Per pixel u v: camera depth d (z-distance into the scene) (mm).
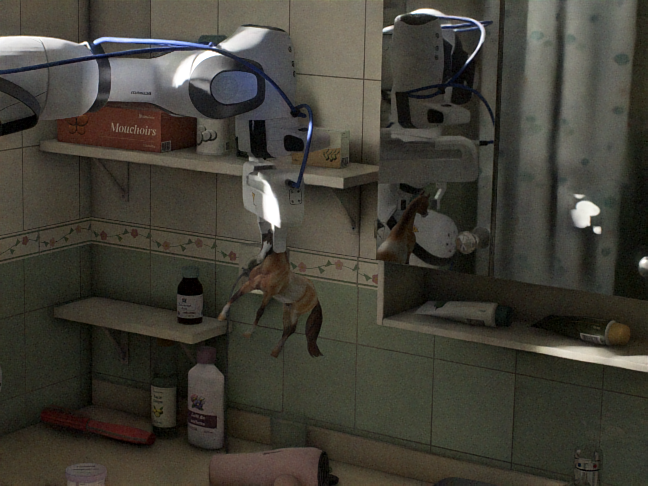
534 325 2483
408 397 2725
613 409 2521
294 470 2573
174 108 2331
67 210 2994
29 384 2966
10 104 2112
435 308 2544
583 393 2545
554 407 2577
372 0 2648
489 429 2648
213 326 2864
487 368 2633
